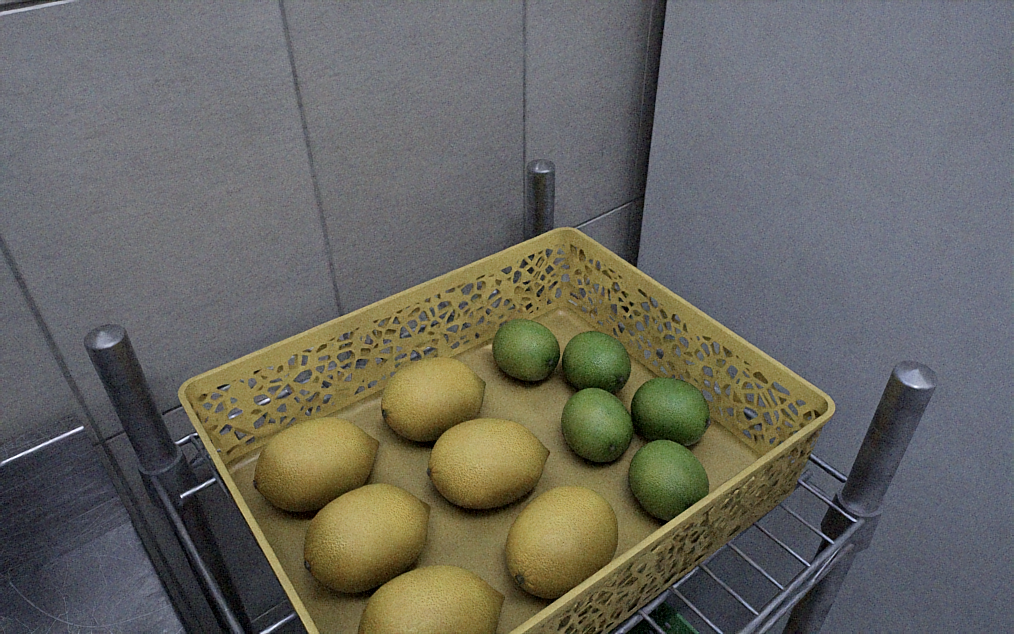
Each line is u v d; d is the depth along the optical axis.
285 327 0.609
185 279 0.533
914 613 0.698
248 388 0.510
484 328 0.621
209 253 0.535
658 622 0.760
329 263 0.608
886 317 0.597
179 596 0.683
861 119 0.547
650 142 0.791
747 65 0.604
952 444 0.595
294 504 0.472
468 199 0.667
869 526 0.504
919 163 0.526
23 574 0.525
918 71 0.501
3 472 0.478
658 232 0.764
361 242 0.616
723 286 0.723
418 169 0.616
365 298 0.648
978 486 0.592
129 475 0.584
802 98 0.577
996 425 0.559
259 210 0.543
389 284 0.657
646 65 0.728
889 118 0.530
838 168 0.577
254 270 0.565
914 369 0.436
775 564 0.831
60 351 0.501
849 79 0.541
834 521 0.517
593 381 0.556
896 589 0.704
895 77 0.515
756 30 0.584
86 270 0.485
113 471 0.574
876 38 0.514
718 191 0.681
